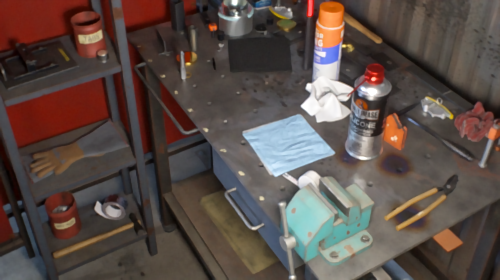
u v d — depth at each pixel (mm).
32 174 2059
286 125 1664
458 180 1505
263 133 1636
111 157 2143
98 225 2409
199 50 1970
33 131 2238
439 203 1431
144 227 2403
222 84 1821
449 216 1410
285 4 2224
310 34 1806
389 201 1446
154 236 2413
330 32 1677
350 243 1326
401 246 1339
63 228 2314
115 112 2282
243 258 2176
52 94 2197
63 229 2319
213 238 2252
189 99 1760
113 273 2402
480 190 1478
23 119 2192
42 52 1938
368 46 1998
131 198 2527
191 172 2861
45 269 2415
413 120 1669
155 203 2702
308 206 1255
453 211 1423
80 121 2322
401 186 1486
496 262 2109
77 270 2412
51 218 2289
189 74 1861
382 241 1350
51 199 2341
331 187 1281
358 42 2017
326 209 1234
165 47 1941
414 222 1395
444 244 1357
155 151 2285
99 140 2176
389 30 2231
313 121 1684
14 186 2175
